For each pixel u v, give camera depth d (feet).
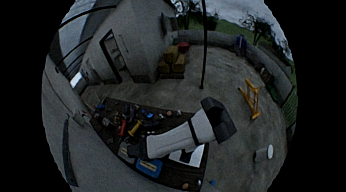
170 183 0.999
